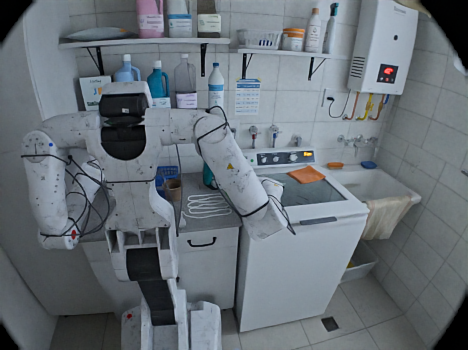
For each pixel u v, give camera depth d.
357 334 1.440
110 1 0.987
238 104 1.371
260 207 0.547
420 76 1.306
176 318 0.987
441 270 1.250
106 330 1.438
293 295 1.327
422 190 1.390
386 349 1.328
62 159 0.601
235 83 1.307
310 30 1.129
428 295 1.335
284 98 1.405
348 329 1.476
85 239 0.985
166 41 0.936
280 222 0.546
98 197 1.266
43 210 0.561
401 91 1.341
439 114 1.218
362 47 1.226
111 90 0.583
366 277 1.851
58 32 0.886
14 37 0.628
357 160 1.763
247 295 1.232
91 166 0.877
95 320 1.490
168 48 1.151
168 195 1.215
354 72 1.321
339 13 1.198
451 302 1.143
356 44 1.268
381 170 1.686
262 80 1.326
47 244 0.609
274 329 1.496
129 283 1.207
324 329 1.486
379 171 1.688
